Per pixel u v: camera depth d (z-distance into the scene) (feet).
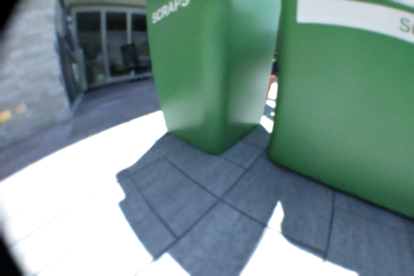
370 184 0.534
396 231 0.362
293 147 0.801
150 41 0.880
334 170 0.669
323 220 0.557
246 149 1.161
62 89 1.464
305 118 0.688
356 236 0.432
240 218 0.603
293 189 0.770
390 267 0.223
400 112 0.351
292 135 0.776
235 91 0.905
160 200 0.649
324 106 0.598
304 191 0.750
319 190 0.746
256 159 1.054
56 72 1.235
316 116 0.644
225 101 0.855
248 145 1.219
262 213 0.629
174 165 0.935
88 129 1.336
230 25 0.616
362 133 0.509
